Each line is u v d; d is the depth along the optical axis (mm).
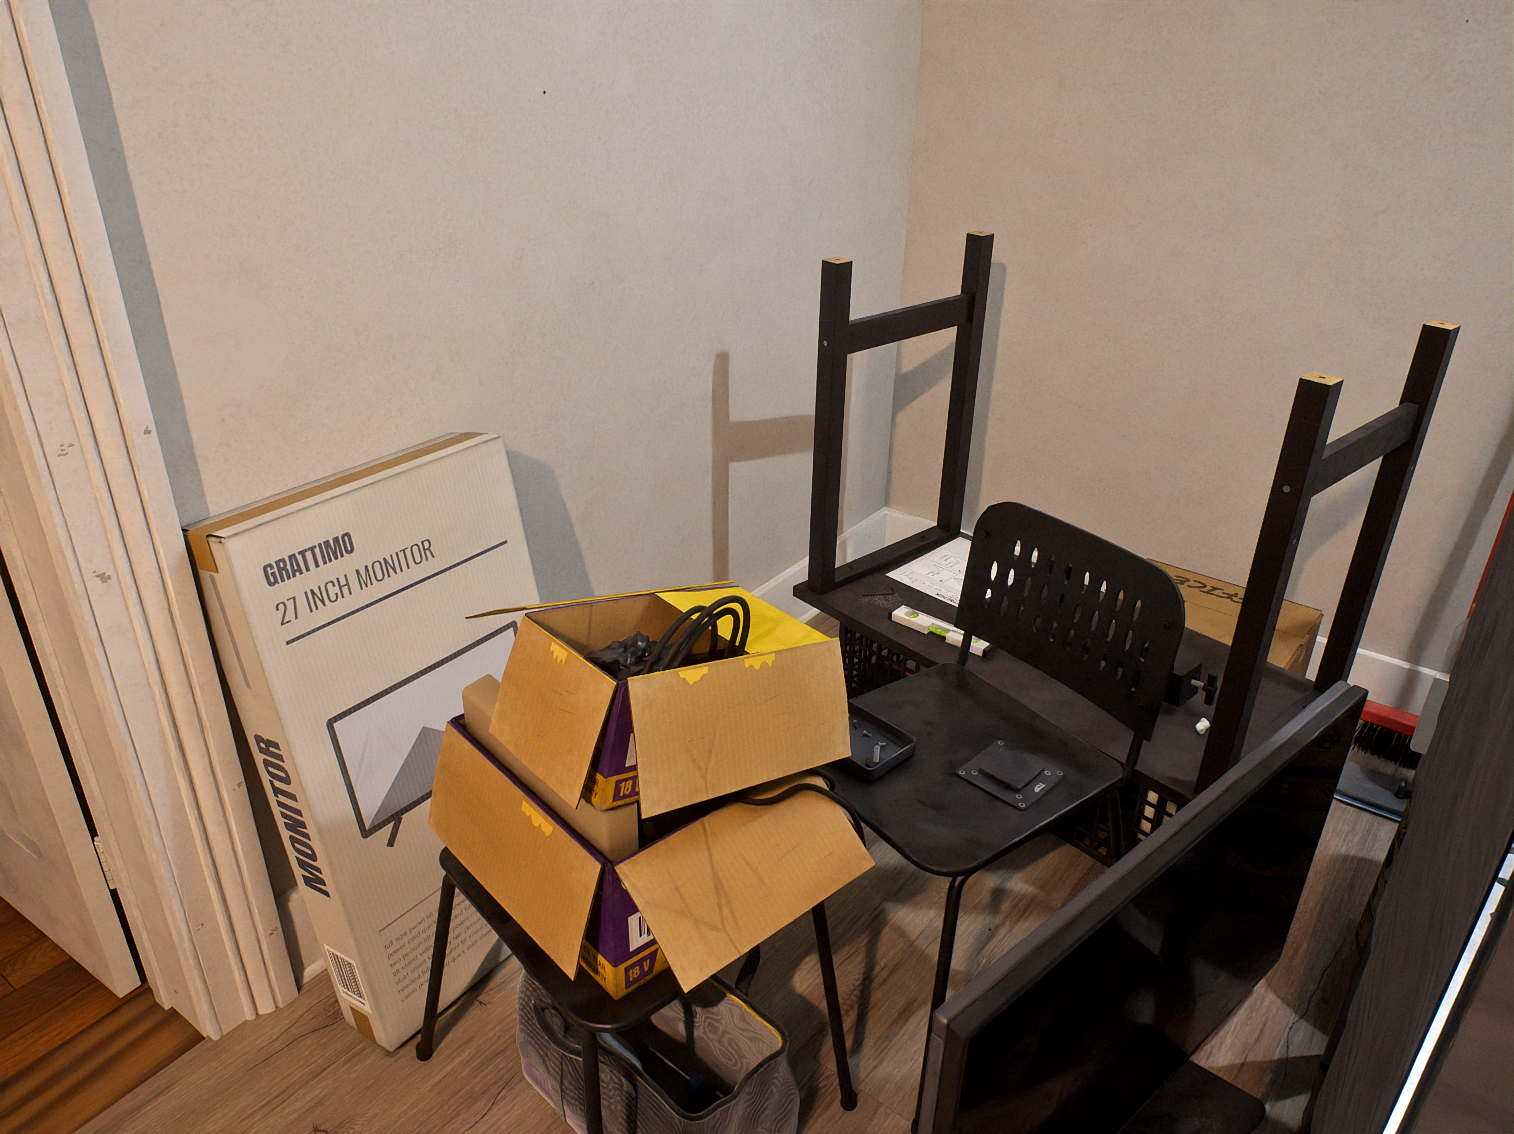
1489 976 286
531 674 1144
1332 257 2211
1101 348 2560
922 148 2638
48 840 1639
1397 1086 351
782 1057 1437
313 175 1436
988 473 2859
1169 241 2383
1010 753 1610
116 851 1586
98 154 1224
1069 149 2436
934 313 2277
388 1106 1599
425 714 1626
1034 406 2713
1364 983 701
